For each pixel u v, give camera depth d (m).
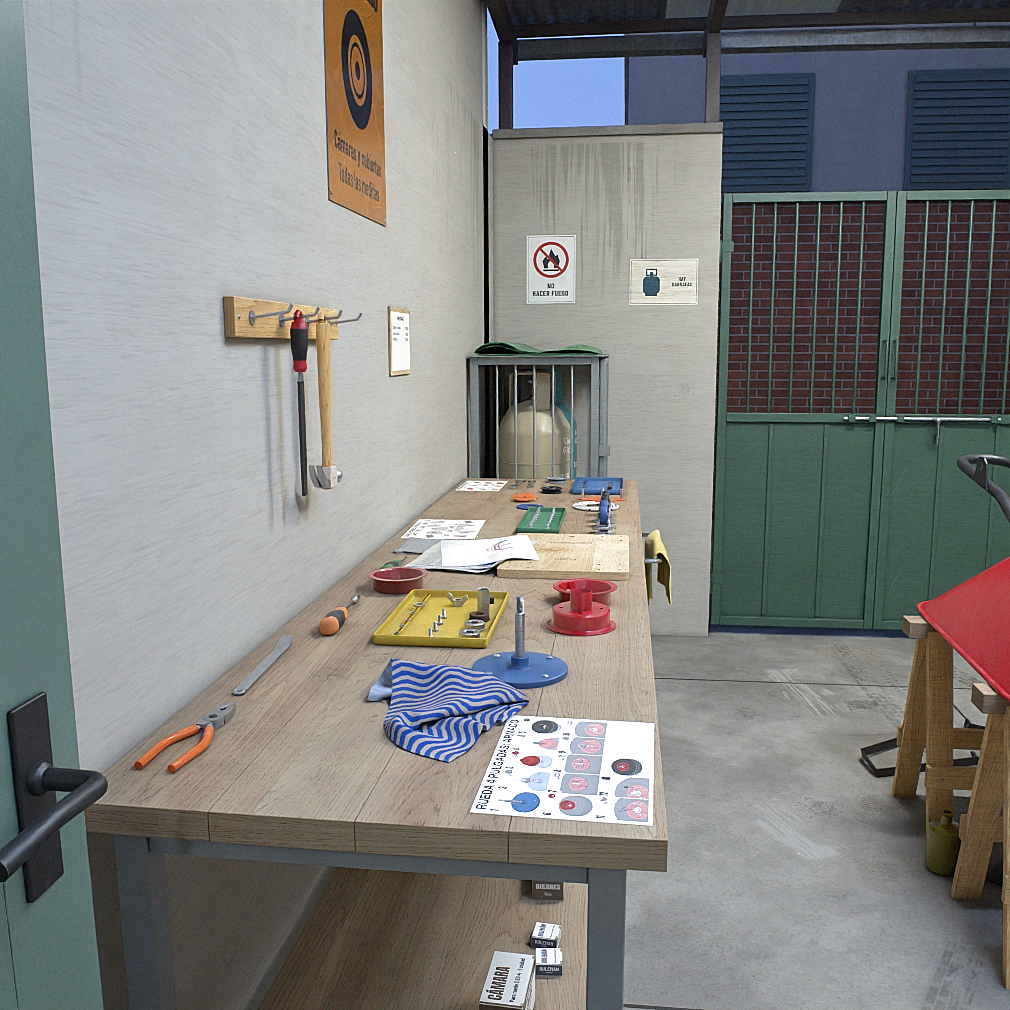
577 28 4.282
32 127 0.934
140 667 1.171
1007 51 7.875
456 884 1.827
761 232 7.049
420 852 0.963
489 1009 1.357
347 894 1.794
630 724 1.215
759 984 1.972
